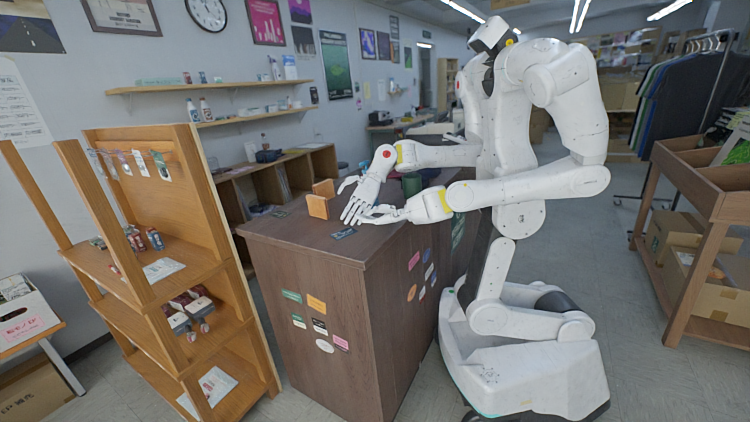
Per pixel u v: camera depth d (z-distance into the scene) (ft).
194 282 3.226
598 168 2.184
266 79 8.041
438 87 20.426
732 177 4.330
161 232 4.558
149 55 6.091
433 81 20.228
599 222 8.625
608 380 4.298
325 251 2.846
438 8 18.797
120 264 2.661
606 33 28.742
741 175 4.274
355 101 12.455
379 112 12.589
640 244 6.738
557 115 2.109
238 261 3.670
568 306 3.711
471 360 3.596
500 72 2.414
